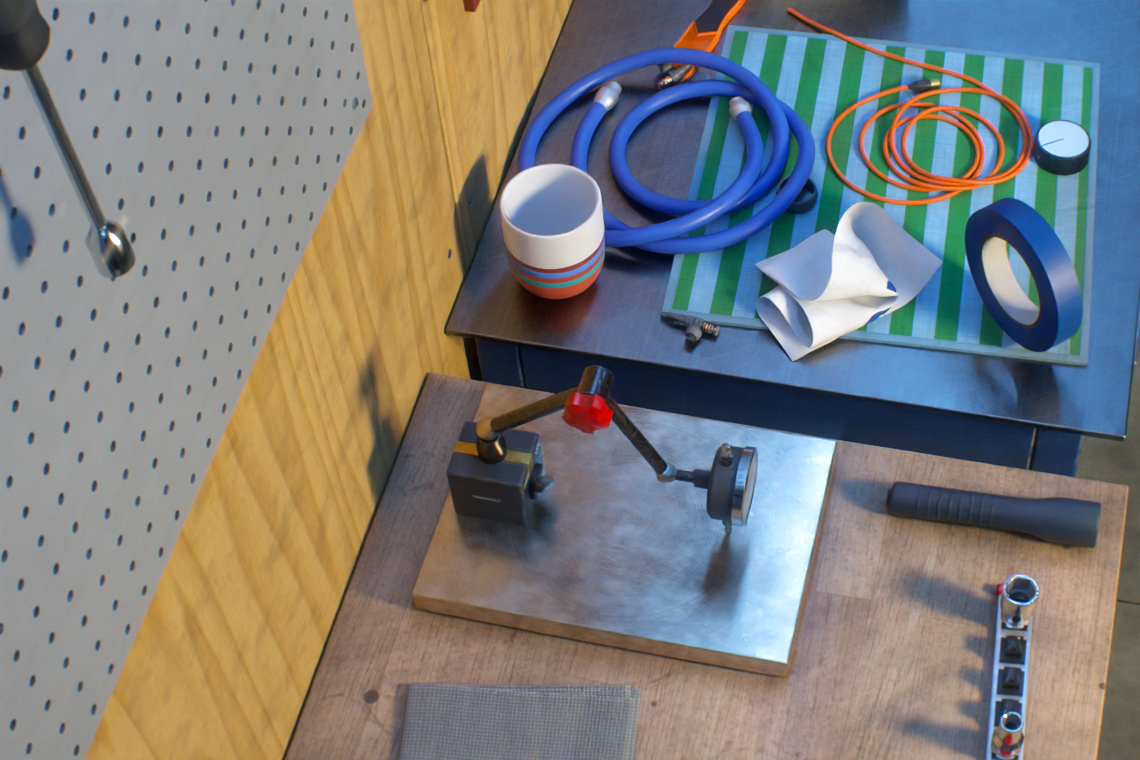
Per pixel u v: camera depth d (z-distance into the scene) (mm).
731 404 1648
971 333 1580
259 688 1293
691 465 1479
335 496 1397
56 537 914
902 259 1600
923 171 1688
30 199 841
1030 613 1378
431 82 1473
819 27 1820
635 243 1633
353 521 1447
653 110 1751
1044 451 1600
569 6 1858
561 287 1589
